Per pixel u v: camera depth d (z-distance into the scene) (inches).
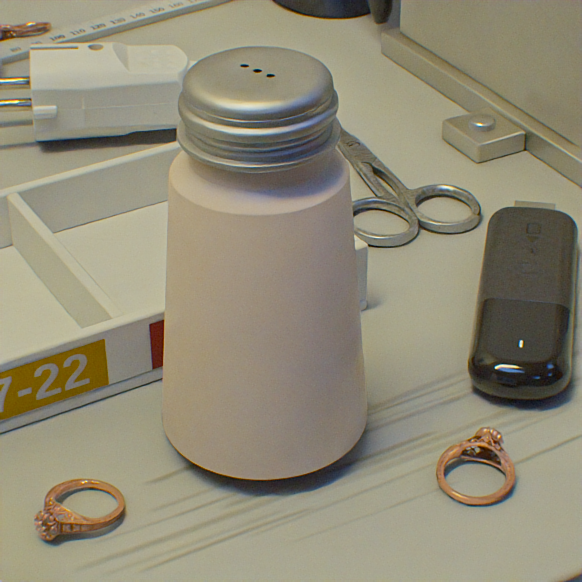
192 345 15.27
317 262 14.73
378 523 15.52
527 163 21.97
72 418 17.04
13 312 18.56
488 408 17.12
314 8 26.48
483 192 21.26
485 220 20.61
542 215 19.63
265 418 15.37
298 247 14.54
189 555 15.15
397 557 15.10
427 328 18.46
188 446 15.92
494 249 18.98
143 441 16.68
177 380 15.71
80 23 26.09
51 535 15.17
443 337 18.30
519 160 22.05
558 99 21.62
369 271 19.56
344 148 22.06
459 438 16.67
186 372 15.51
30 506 15.79
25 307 18.65
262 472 15.69
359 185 21.46
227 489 15.99
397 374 17.68
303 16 26.58
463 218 20.66
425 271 19.54
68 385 16.94
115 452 16.52
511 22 22.11
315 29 26.09
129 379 17.40
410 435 16.73
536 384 16.85
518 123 22.26
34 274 19.28
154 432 16.81
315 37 25.81
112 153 22.34
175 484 16.07
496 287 18.21
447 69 23.75
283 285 14.68
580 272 19.49
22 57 25.16
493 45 22.68
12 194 19.44
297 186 14.45
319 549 15.21
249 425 15.42
